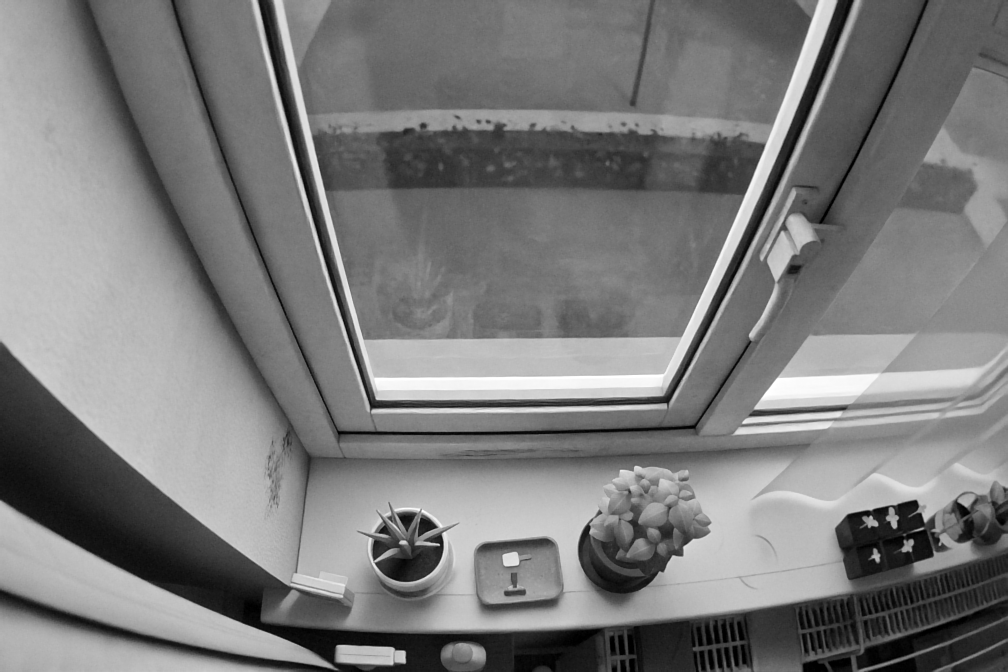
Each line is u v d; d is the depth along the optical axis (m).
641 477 0.615
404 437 0.809
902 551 0.669
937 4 0.290
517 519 0.794
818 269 0.514
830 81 0.371
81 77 0.298
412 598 0.706
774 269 0.498
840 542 0.750
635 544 0.606
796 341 0.614
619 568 0.676
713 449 0.851
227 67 0.360
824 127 0.404
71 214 0.304
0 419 0.320
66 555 0.239
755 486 0.819
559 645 1.388
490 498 0.812
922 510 0.704
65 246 0.300
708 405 0.770
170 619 0.312
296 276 0.542
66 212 0.299
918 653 0.780
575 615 0.714
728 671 0.792
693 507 0.598
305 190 0.469
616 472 0.836
